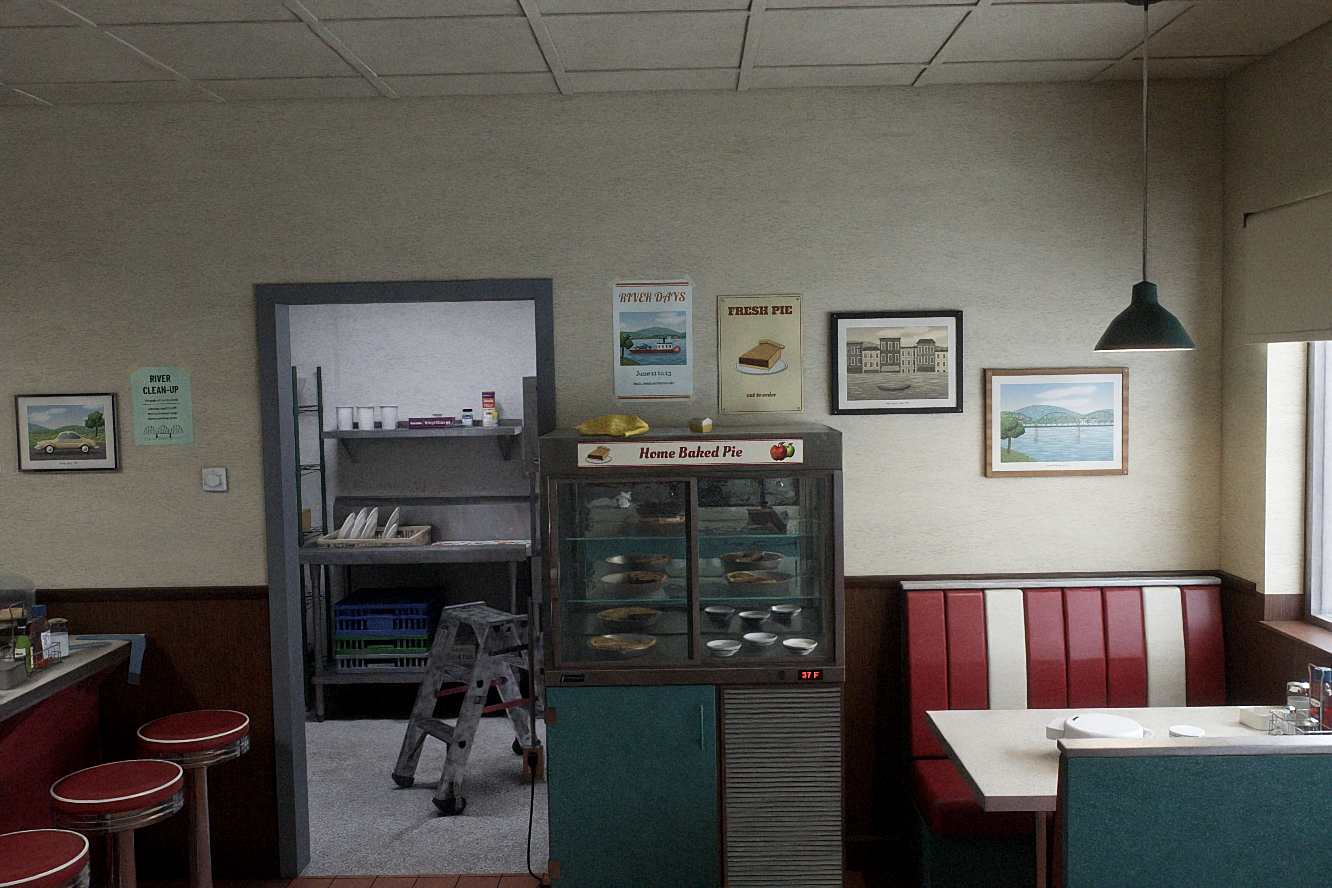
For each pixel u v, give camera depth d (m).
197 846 3.958
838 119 4.099
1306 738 2.350
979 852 3.724
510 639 6.162
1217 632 4.047
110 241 4.162
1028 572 4.188
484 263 4.148
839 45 3.570
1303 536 3.837
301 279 4.161
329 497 6.801
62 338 4.186
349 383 6.758
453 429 6.459
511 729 6.014
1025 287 4.126
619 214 4.130
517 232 4.139
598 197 4.128
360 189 4.138
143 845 4.290
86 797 3.286
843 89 4.093
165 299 4.172
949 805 3.672
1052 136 4.092
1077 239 4.113
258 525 4.217
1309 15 3.352
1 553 4.237
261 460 4.203
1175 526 4.171
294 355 6.753
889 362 4.137
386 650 6.212
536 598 6.134
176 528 4.222
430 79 3.886
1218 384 4.138
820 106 4.097
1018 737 3.345
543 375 4.157
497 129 4.118
